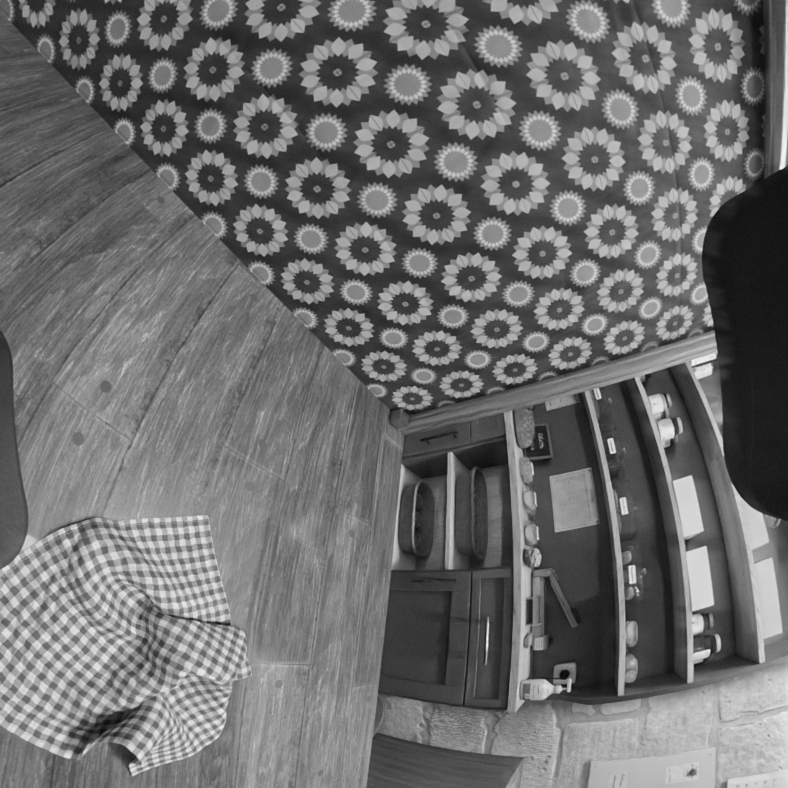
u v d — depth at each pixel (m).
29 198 0.158
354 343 0.550
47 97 0.143
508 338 0.505
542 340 0.498
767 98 0.107
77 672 0.122
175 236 0.334
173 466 0.286
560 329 0.474
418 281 0.441
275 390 0.440
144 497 0.249
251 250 0.415
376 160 0.310
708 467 0.889
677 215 0.280
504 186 0.316
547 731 0.701
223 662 0.208
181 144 0.279
